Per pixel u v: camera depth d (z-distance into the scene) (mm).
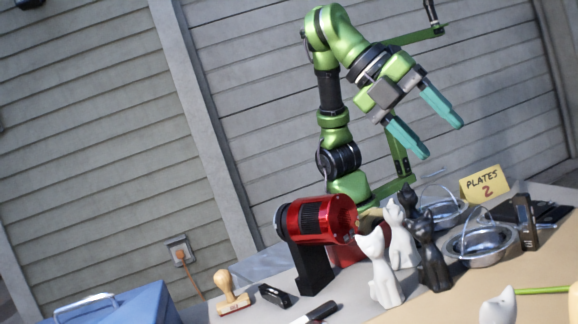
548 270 514
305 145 2531
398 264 671
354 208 662
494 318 316
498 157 2822
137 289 696
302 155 2531
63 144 2038
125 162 2115
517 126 2843
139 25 2077
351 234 647
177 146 2164
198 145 2149
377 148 2627
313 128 2534
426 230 559
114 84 2071
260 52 2441
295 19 2470
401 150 1174
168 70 2132
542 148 2905
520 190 816
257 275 1076
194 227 2198
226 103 2420
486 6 2735
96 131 2071
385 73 570
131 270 2143
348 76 592
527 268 539
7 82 1962
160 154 2147
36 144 2014
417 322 518
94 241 2106
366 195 1033
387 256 747
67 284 2081
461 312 503
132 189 2128
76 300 2098
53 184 2044
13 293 1990
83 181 2074
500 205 750
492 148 2807
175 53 2095
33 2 1821
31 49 1977
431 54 2666
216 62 2393
